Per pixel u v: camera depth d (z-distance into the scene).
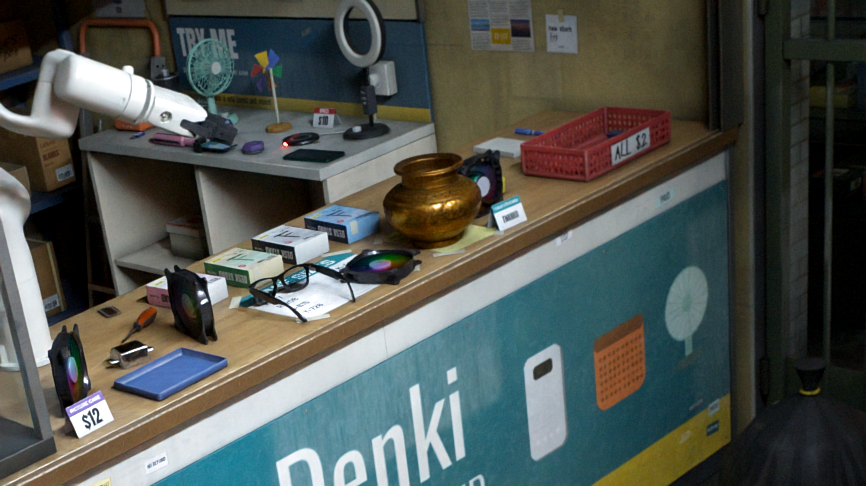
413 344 2.782
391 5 3.901
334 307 2.687
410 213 2.814
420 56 3.904
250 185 4.288
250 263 2.864
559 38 3.572
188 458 2.480
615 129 3.410
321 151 3.865
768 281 3.454
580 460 3.222
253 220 4.328
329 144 3.952
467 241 2.887
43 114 2.371
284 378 2.582
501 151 3.366
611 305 3.159
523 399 3.036
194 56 4.284
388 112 4.073
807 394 3.149
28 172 5.250
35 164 5.196
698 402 3.481
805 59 3.169
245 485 2.574
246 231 4.321
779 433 3.147
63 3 5.001
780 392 3.555
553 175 3.147
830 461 3.087
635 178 3.082
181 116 2.384
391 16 3.917
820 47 3.133
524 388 3.029
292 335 2.600
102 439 2.339
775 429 3.162
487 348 2.920
